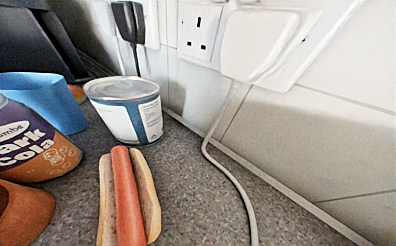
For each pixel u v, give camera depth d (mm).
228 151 213
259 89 130
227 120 184
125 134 170
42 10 236
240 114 162
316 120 110
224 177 179
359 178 111
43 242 110
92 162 173
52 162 130
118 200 114
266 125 146
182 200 149
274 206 156
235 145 200
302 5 76
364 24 71
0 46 218
